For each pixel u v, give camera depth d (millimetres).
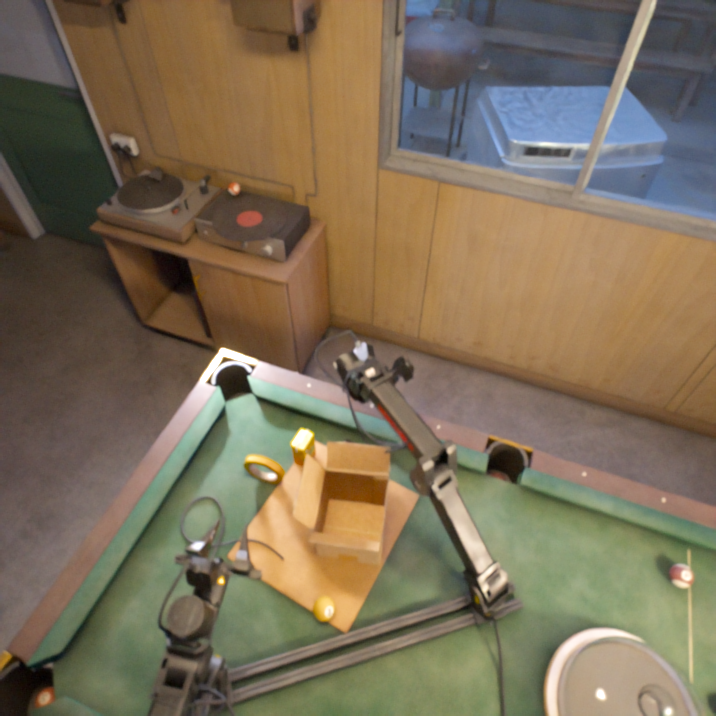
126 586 1218
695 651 1142
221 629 1162
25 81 2463
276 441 1470
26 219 3198
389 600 1205
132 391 2550
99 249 3238
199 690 950
